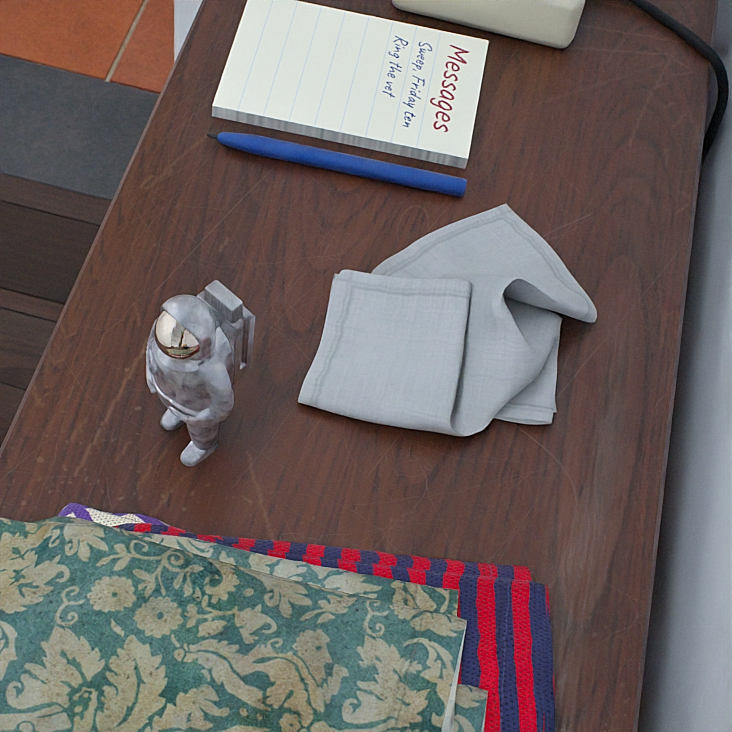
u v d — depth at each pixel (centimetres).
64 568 55.6
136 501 60.3
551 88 78.1
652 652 68.7
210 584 55.9
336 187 72.0
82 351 64.4
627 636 59.3
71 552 56.0
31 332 160.9
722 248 76.5
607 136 76.5
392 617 56.3
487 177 73.7
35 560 56.1
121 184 70.6
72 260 167.5
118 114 182.0
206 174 71.5
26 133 178.2
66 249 168.3
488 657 56.3
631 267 71.2
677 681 62.2
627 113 77.7
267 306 67.1
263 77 74.9
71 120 180.4
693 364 76.4
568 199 73.4
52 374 63.5
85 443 61.7
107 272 67.2
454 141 73.8
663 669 65.4
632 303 69.9
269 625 55.2
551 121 76.6
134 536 56.2
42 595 54.8
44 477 60.5
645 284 70.7
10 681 52.7
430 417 62.5
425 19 80.2
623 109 77.8
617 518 62.6
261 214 70.4
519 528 61.7
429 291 65.1
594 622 59.5
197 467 61.6
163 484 60.9
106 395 63.2
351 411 63.2
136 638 54.0
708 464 66.8
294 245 69.5
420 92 75.6
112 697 52.6
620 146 76.1
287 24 77.5
